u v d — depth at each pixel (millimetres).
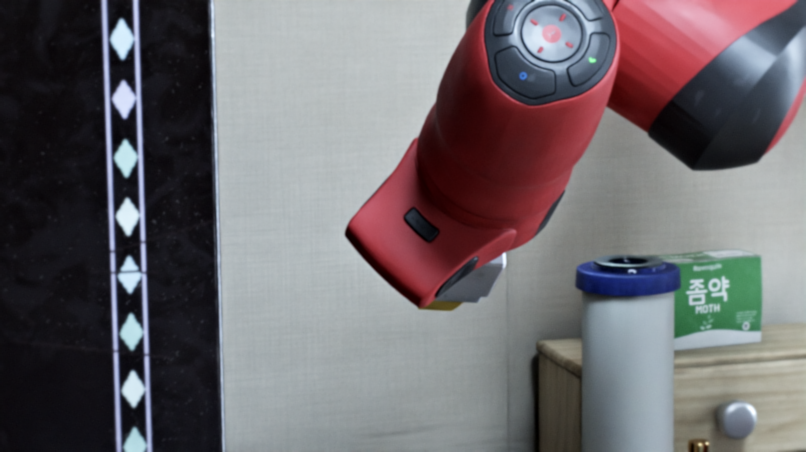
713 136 1191
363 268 1747
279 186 1719
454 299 1346
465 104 1154
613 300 1541
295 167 1720
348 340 1752
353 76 1722
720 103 1183
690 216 1813
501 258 1297
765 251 1835
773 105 1189
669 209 1807
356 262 1745
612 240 1798
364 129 1730
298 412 1751
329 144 1725
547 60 1126
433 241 1234
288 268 1731
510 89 1129
